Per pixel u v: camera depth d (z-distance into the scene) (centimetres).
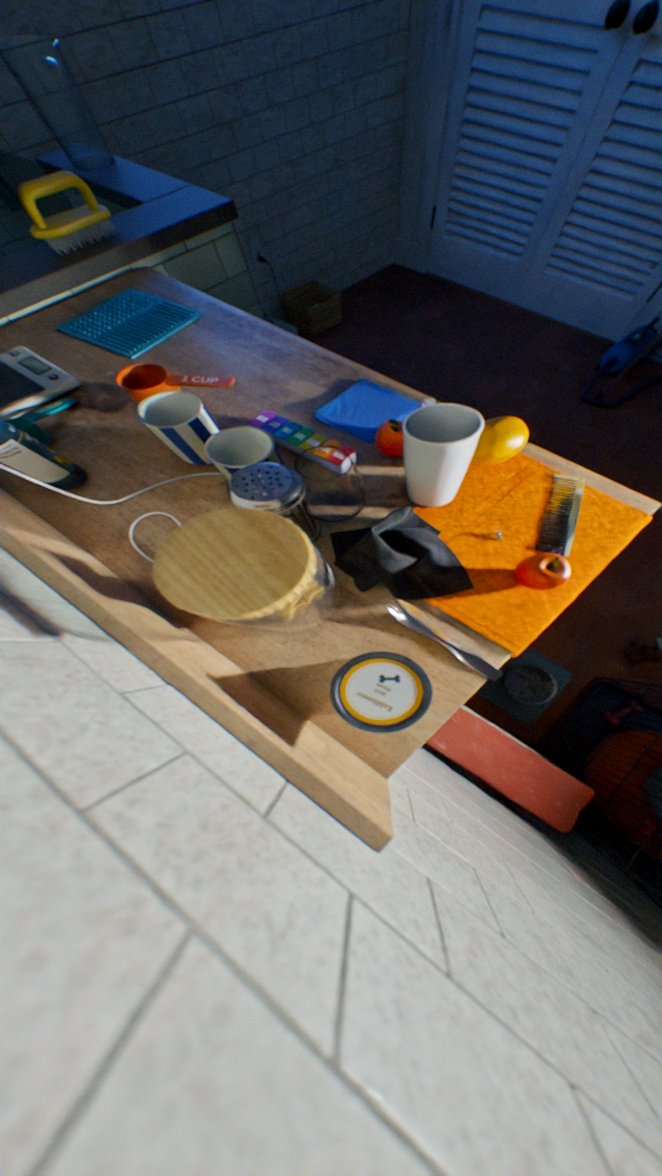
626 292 165.0
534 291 185.3
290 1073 9.5
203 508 43.6
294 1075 9.6
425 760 58.0
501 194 160.0
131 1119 7.3
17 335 56.3
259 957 11.9
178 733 21.2
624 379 175.1
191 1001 9.7
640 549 139.4
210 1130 7.8
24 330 56.7
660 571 135.8
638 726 113.9
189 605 21.3
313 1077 9.8
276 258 165.6
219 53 107.6
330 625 37.8
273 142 132.4
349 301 200.4
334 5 115.9
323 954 13.5
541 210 156.3
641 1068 18.8
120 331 55.4
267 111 124.7
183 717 23.3
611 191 140.7
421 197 178.0
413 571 39.3
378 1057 11.3
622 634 126.6
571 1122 13.4
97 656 23.7
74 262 57.8
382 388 50.2
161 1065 8.2
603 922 37.2
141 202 65.4
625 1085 16.9
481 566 39.9
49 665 19.6
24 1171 6.1
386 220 188.7
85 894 10.5
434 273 207.0
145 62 100.0
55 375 49.7
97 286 62.3
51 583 29.5
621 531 41.2
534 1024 17.0
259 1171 7.7
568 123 131.3
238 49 109.5
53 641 22.4
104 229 59.9
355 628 37.7
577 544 40.8
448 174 164.0
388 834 22.7
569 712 116.8
